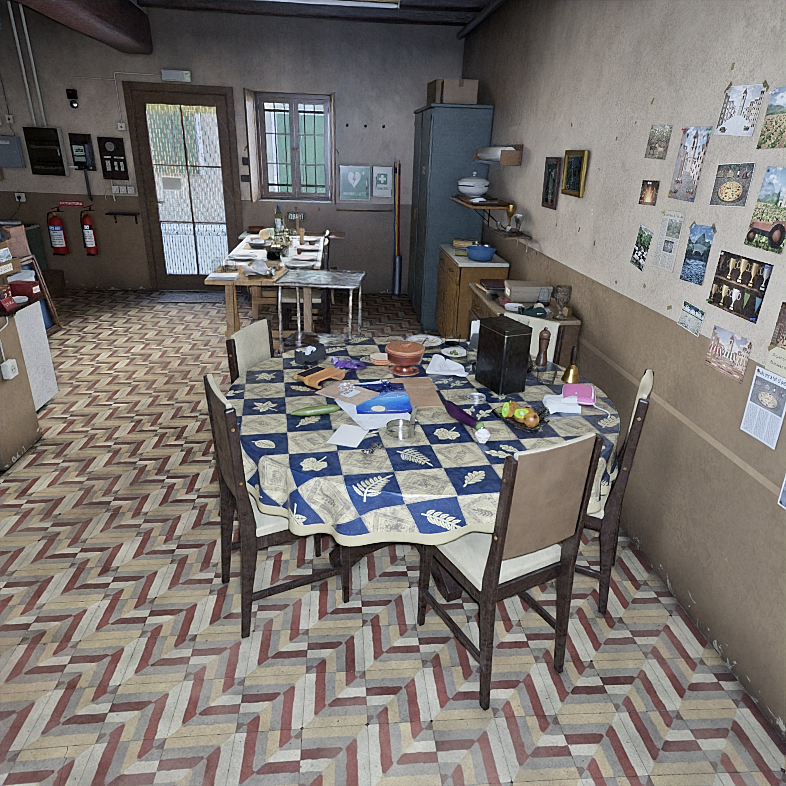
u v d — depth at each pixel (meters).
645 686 2.008
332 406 2.122
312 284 3.476
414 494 1.667
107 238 6.759
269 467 1.827
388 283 7.228
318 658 2.065
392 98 6.451
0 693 1.920
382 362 2.655
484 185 5.001
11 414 3.202
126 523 2.758
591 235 3.164
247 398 2.258
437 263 5.592
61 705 1.882
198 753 1.744
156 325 5.711
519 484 1.609
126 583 2.389
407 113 6.520
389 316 6.293
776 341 1.850
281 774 1.692
